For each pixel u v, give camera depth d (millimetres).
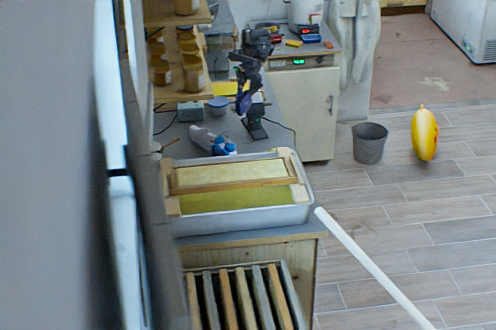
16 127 352
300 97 4312
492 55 5742
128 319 1796
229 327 2456
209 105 3407
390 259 3885
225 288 2603
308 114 4386
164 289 607
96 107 952
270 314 2495
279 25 4412
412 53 6003
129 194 2232
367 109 5070
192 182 2719
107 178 1017
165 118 3429
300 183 2741
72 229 548
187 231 2684
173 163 2924
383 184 4458
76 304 528
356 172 4568
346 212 4228
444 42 6180
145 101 2332
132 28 1945
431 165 4628
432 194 4369
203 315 2724
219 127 3358
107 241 920
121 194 2228
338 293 3673
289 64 4211
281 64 4202
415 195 4362
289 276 2644
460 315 3540
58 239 465
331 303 3615
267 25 4461
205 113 3466
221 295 2668
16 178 340
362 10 4500
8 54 349
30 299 346
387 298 3641
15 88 360
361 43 4599
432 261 3869
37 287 369
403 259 3884
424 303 3610
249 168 2795
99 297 726
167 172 2828
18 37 383
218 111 3415
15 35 374
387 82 5576
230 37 4068
